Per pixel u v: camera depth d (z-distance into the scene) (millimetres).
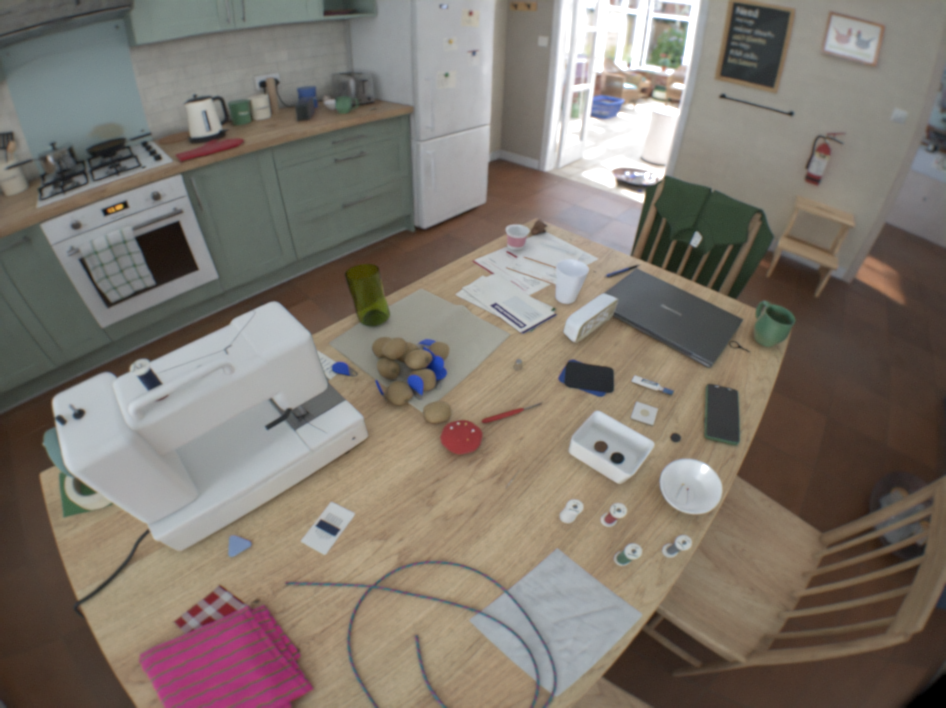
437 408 705
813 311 1977
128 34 1477
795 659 336
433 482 616
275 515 549
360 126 2115
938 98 2466
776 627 479
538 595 448
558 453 659
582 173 3707
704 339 862
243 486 515
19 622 560
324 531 532
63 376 1517
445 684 338
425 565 493
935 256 2465
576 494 589
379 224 2526
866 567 763
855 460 1153
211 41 1848
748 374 782
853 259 2139
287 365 525
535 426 711
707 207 1311
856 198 2001
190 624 371
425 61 2109
